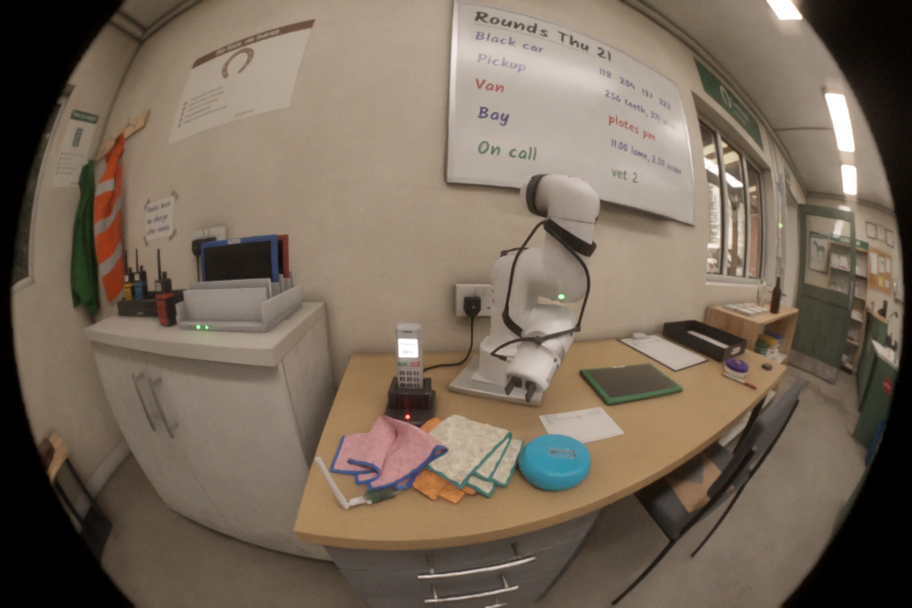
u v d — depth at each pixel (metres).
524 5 0.650
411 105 0.700
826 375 0.890
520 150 0.771
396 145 0.721
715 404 0.446
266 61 0.550
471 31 0.651
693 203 0.933
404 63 0.660
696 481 0.466
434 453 0.355
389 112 0.694
